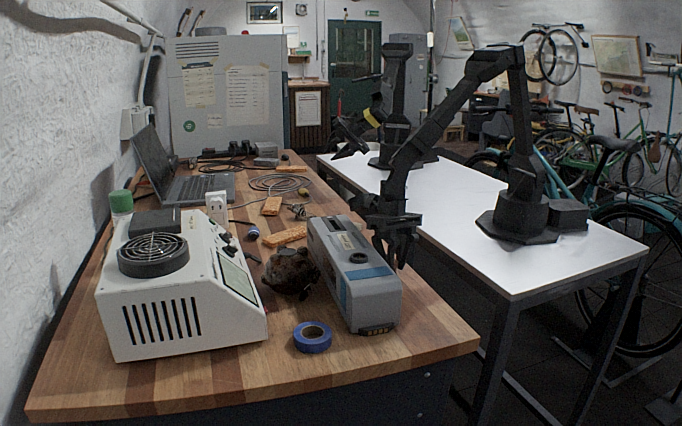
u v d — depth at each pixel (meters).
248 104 1.964
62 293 0.842
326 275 0.780
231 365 0.576
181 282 0.546
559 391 1.487
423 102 7.730
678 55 3.191
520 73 0.794
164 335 0.561
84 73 0.877
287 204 1.229
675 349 1.609
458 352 0.628
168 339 0.565
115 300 0.519
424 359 0.609
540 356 1.711
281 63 1.946
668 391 1.365
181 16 2.884
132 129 1.526
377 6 7.324
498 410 1.432
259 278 0.823
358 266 0.689
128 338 0.543
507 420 1.378
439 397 0.688
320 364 0.582
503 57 0.736
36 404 0.458
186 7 2.890
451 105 0.771
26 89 0.574
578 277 0.737
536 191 0.880
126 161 1.722
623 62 3.849
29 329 0.633
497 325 0.719
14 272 0.611
